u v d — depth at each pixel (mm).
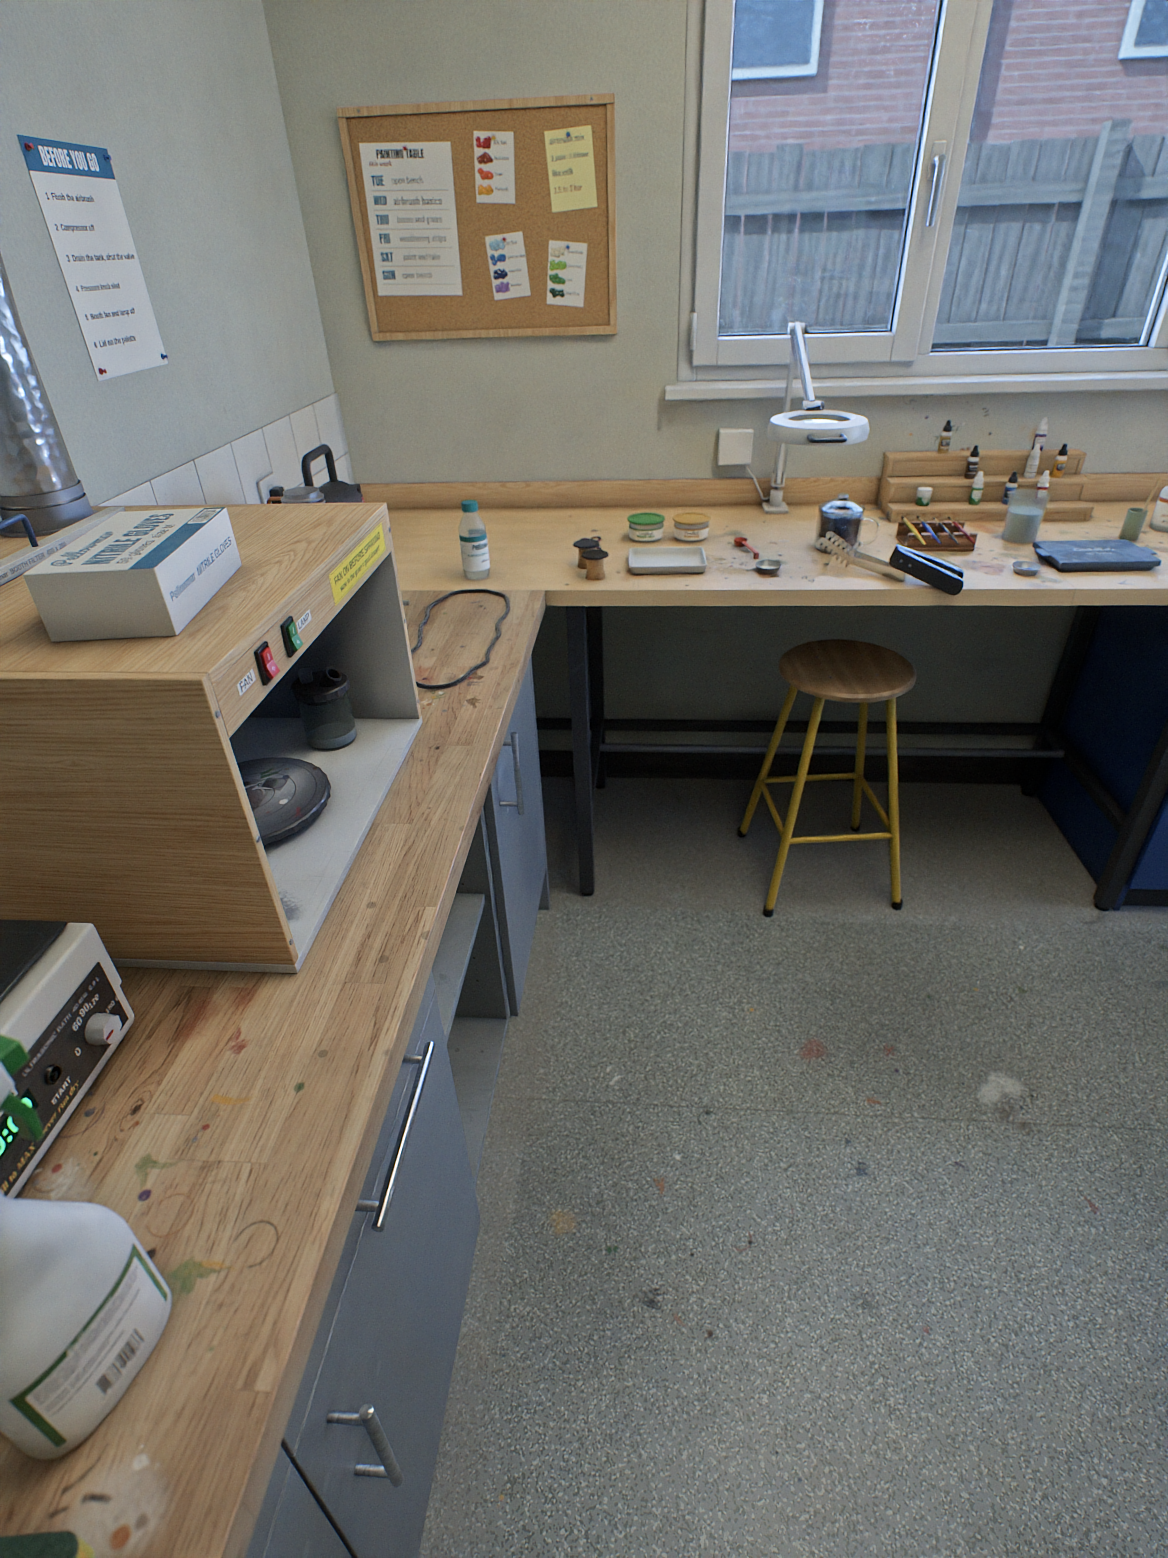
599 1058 1803
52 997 660
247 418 1696
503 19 1712
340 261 1980
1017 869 2287
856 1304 1374
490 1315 1378
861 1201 1519
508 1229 1497
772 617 2396
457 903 1481
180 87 1442
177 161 1437
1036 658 2403
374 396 2144
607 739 2673
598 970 2021
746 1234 1476
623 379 2075
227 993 811
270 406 1795
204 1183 646
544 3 1694
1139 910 2136
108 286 1261
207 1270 590
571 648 1837
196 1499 482
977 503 2016
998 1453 1201
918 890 2227
